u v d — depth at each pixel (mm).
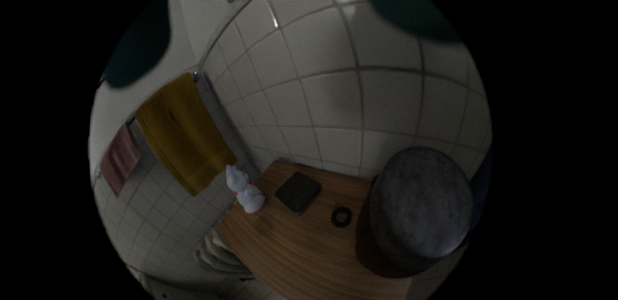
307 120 259
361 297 58
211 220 470
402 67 89
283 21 128
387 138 173
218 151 400
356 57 123
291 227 222
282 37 154
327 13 92
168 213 286
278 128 334
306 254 166
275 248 190
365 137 202
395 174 69
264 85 255
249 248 198
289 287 115
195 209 405
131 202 126
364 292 65
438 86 59
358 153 235
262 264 163
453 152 72
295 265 152
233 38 191
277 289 113
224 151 422
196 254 285
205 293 256
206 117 357
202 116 340
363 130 196
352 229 175
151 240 156
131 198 132
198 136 341
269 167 404
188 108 290
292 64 186
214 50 244
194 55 303
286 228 223
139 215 147
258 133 415
